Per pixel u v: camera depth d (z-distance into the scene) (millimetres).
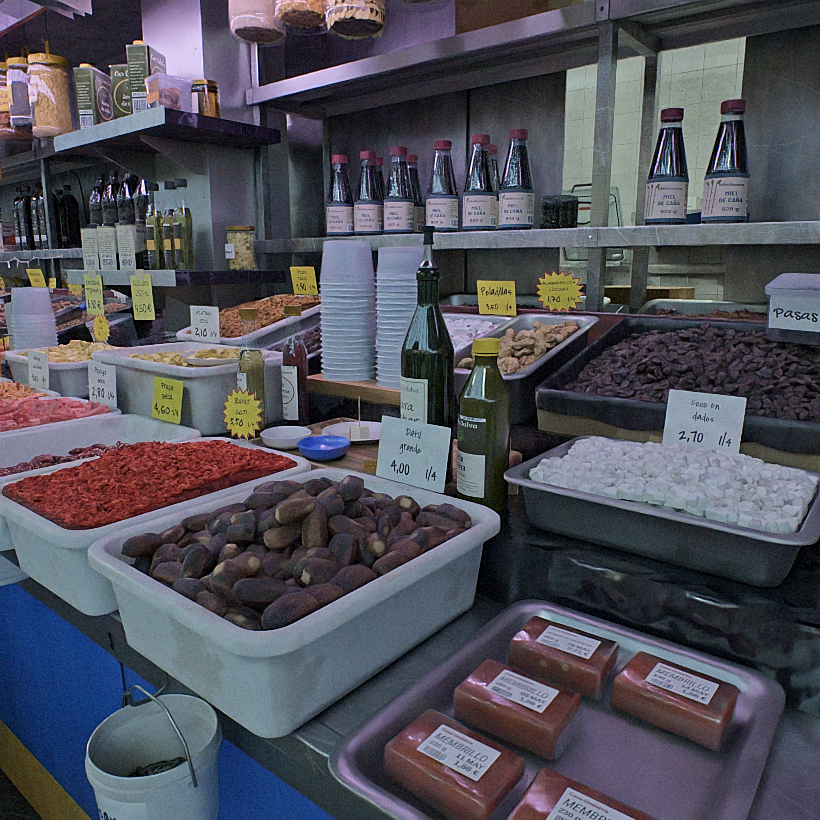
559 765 505
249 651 488
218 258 1920
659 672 569
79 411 1242
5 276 3709
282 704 528
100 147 1875
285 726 537
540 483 732
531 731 512
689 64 3081
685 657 605
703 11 1291
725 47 2974
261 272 1853
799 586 627
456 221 1639
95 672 1049
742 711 559
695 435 850
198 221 1924
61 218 3079
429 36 1848
